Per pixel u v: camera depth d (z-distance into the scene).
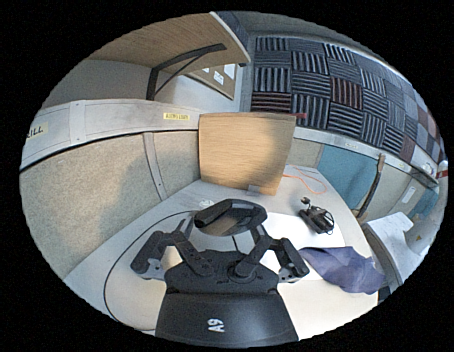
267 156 0.340
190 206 0.323
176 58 0.112
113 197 0.185
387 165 0.504
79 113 0.055
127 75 0.097
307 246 0.192
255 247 0.086
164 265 0.139
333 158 0.729
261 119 0.286
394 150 0.413
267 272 0.060
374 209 0.725
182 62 0.140
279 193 0.423
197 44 0.069
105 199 0.165
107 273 0.068
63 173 0.067
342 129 0.597
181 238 0.092
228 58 0.141
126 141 0.186
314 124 0.671
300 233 0.232
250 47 0.370
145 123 0.205
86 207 0.118
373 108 0.342
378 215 0.718
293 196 0.405
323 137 0.675
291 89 0.583
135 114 0.169
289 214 0.308
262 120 0.286
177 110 0.274
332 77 0.353
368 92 0.278
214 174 0.442
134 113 0.165
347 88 0.366
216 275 0.055
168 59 0.110
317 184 0.520
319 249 0.175
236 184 0.432
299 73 0.448
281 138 0.297
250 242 0.217
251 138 0.326
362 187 0.715
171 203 0.327
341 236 0.200
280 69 0.468
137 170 0.239
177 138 0.336
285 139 0.295
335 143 0.659
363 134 0.529
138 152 0.227
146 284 0.086
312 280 0.109
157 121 0.233
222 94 0.519
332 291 0.067
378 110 0.333
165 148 0.306
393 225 0.158
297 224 0.263
